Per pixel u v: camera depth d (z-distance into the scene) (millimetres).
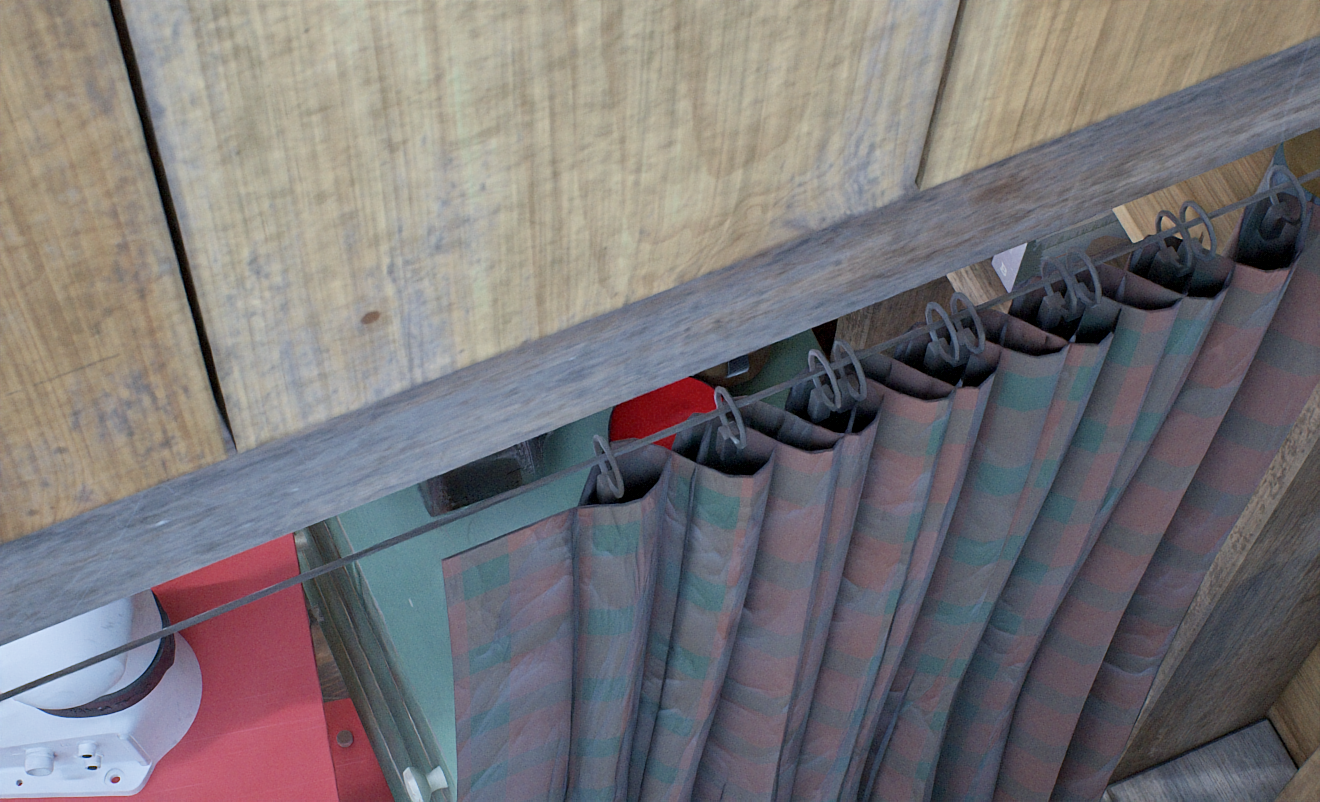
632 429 2317
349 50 651
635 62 715
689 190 792
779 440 1164
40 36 595
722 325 938
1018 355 1172
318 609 2944
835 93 779
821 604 1312
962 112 826
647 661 1359
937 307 1137
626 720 1378
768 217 830
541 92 707
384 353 797
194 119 648
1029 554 1437
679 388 2309
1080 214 992
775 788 1584
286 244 718
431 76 677
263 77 645
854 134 807
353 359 792
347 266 742
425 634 2251
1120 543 1473
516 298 803
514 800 1458
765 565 1255
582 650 1274
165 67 625
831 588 1304
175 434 784
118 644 1971
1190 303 1189
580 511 1133
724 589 1239
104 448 773
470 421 916
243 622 2355
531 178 744
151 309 717
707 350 951
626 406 2301
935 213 935
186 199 677
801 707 1463
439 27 659
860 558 1307
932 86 802
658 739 1448
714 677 1339
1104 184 978
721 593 1243
